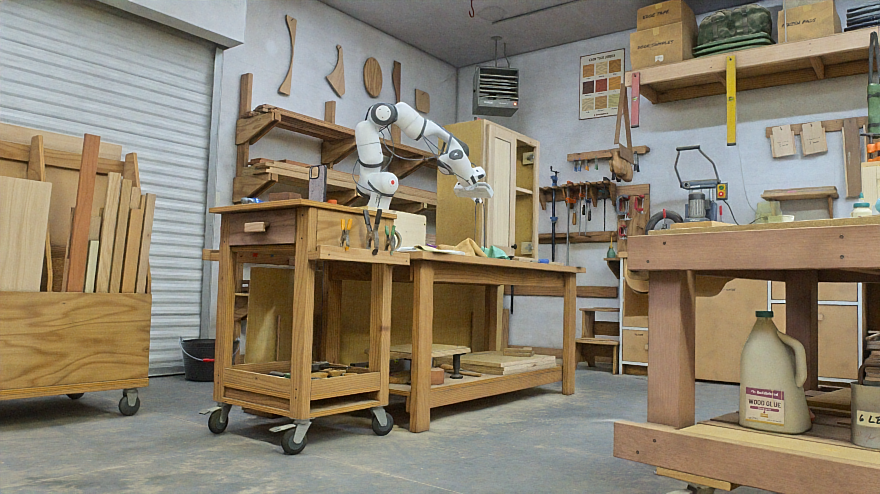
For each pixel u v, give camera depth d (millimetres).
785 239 1398
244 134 4371
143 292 2746
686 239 1567
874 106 3733
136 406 2718
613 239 5397
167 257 3960
